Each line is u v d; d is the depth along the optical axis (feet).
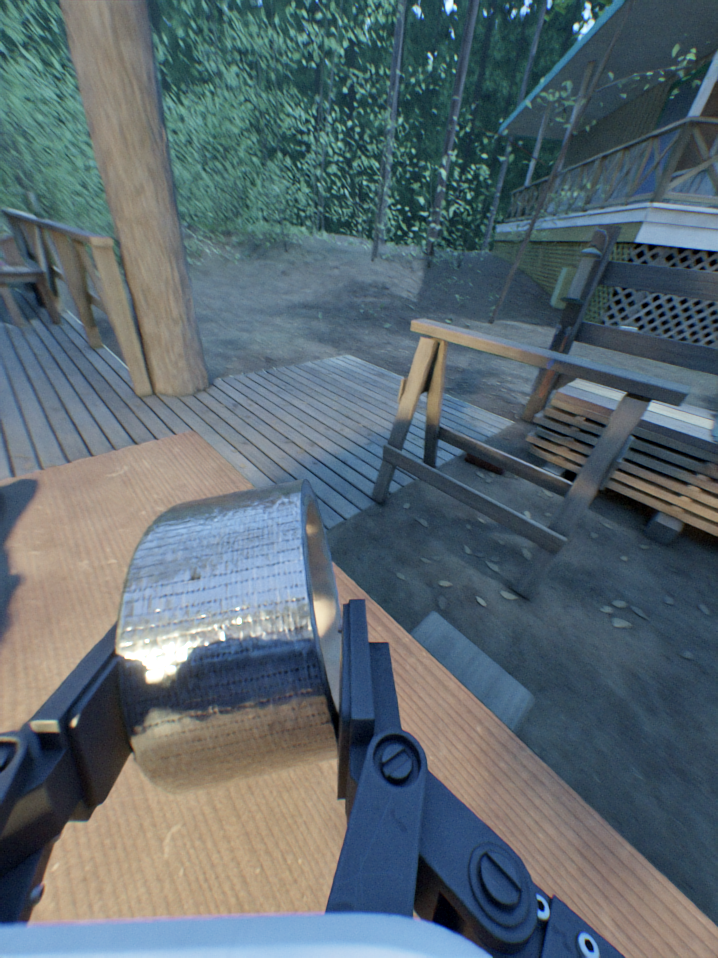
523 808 0.527
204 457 1.221
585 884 0.469
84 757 0.239
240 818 0.490
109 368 8.346
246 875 0.448
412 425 7.293
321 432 6.676
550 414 5.669
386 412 7.715
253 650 0.276
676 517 4.916
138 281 6.185
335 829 0.490
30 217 9.218
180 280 6.445
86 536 0.882
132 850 0.457
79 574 0.790
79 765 0.242
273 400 7.694
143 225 5.742
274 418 6.980
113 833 0.468
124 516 0.951
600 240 6.018
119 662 0.272
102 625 0.698
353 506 4.951
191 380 7.469
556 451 5.802
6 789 0.194
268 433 6.458
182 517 0.356
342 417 7.305
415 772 0.219
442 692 0.653
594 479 3.293
